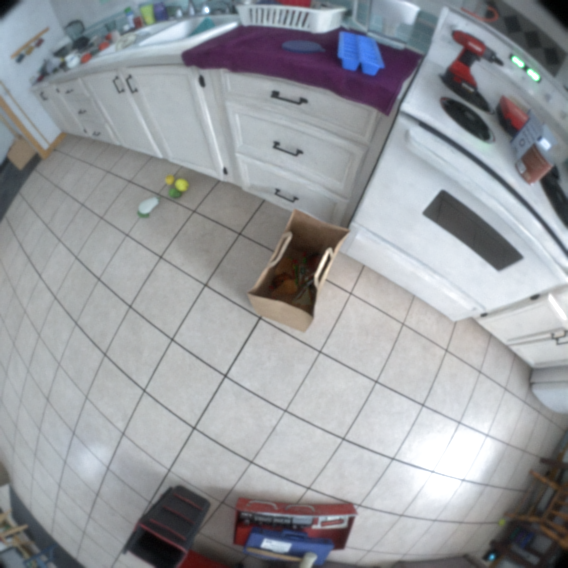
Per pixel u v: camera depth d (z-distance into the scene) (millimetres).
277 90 600
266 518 892
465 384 1096
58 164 1604
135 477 976
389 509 920
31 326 1193
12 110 853
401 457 1011
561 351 666
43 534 626
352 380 1131
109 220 1378
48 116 1352
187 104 807
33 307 1229
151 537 650
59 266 1305
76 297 1246
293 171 967
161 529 574
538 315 675
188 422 1081
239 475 1009
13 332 1176
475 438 999
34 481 843
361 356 1160
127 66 647
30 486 814
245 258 1290
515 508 737
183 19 671
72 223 1391
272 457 1037
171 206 1384
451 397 1083
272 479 1003
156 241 1326
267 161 986
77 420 1048
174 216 1365
